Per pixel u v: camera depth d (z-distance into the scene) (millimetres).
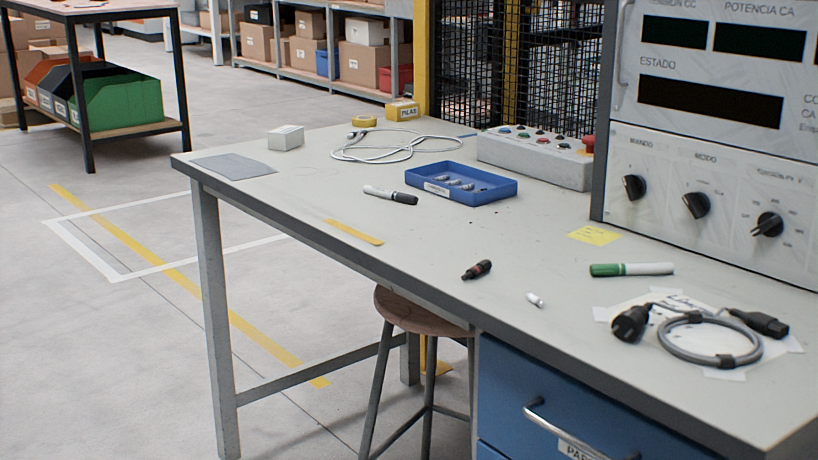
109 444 2232
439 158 1855
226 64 7845
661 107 1314
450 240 1391
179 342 2761
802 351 1030
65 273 3299
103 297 3089
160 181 4425
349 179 1714
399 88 5956
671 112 1302
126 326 2871
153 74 7383
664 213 1355
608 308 1148
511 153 1741
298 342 2755
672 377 978
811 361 1011
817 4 1093
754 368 996
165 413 2369
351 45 6259
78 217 3908
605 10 1355
